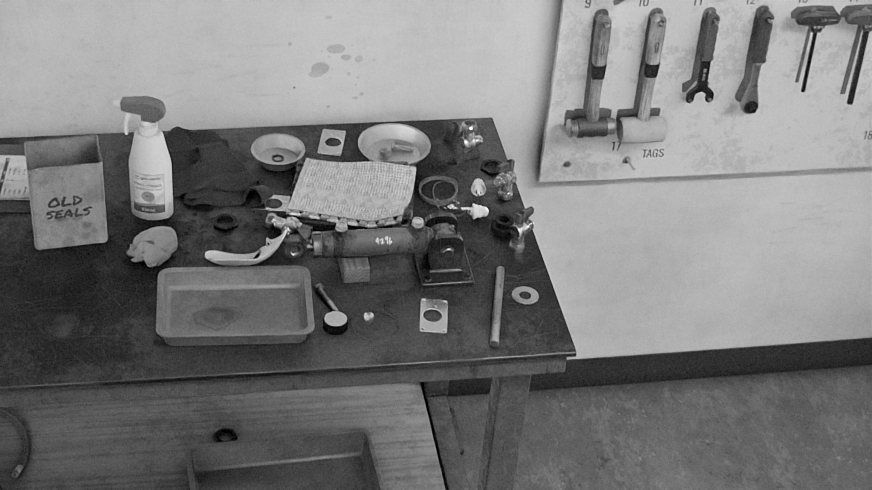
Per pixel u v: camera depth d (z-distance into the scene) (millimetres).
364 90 3280
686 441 3773
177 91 3216
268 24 3149
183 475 3371
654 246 3666
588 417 3829
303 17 3151
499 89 3327
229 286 2802
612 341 3839
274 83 3238
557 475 3664
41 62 3128
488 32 3235
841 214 3690
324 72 3239
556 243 3616
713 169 3502
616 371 3901
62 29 3089
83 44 3116
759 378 3970
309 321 2685
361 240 2816
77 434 3456
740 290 3795
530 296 2827
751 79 3315
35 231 2845
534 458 3707
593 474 3672
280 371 2637
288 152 3142
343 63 3232
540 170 3435
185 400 3562
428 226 2873
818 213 3677
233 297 2782
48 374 2602
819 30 3260
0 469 3357
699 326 3851
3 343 2659
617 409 3856
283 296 2791
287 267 2802
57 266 2836
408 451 3462
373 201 3006
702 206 3611
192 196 3004
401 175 3063
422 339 2719
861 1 3276
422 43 3229
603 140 3407
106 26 3099
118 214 2971
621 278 3713
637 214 3597
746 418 3847
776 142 3480
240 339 2671
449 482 3414
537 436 3768
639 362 3893
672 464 3708
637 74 3311
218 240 2920
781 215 3664
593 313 3771
